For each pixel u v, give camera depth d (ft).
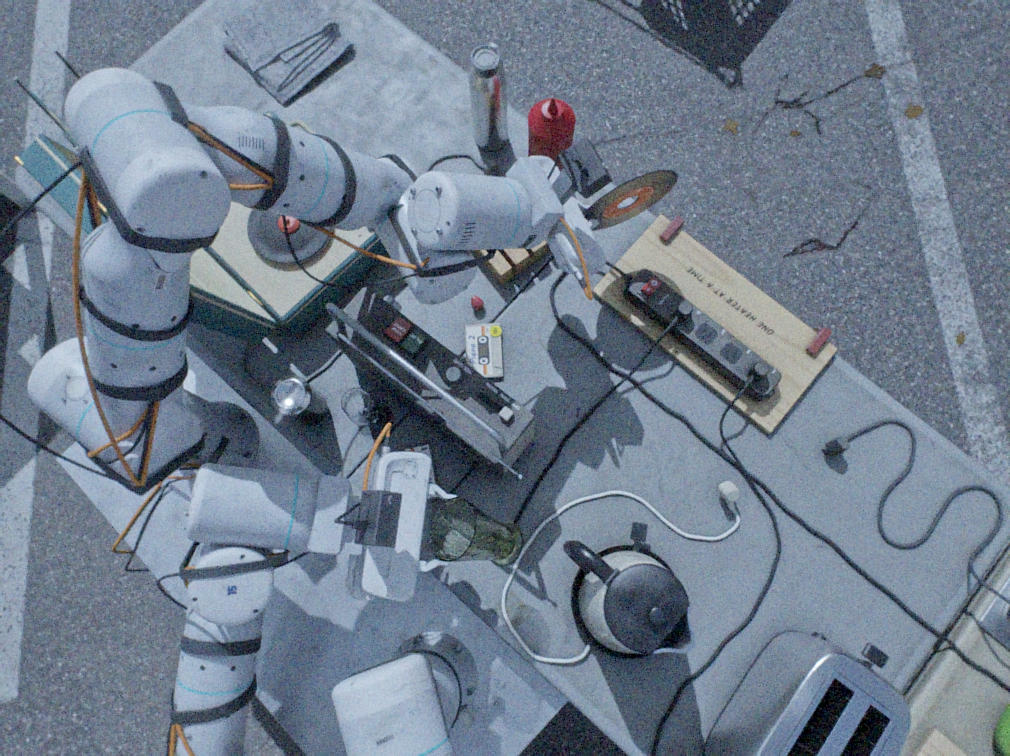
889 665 3.771
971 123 7.264
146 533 4.211
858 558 3.902
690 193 7.103
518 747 3.921
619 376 4.155
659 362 4.174
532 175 3.195
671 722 3.713
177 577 4.150
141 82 2.358
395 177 3.210
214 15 4.767
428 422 3.905
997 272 6.879
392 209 3.238
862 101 7.334
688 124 7.287
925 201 7.062
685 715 3.721
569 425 4.089
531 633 3.823
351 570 3.094
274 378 4.169
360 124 4.563
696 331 4.040
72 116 2.302
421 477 3.243
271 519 2.879
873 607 3.840
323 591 4.125
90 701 6.029
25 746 5.950
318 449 4.068
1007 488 3.988
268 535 2.896
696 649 3.797
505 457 3.500
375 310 3.603
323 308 4.177
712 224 7.022
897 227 6.999
